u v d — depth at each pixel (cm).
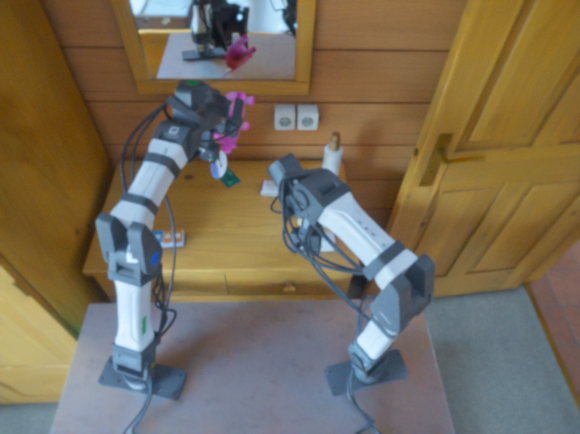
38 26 97.9
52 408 169.6
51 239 103.1
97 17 103.6
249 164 140.6
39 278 97.7
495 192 144.3
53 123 104.4
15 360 126.8
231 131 94.4
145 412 93.8
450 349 189.9
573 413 173.9
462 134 119.6
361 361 89.7
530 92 109.6
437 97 108.0
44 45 100.5
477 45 95.5
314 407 95.4
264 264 115.7
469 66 99.8
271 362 101.7
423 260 65.8
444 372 183.2
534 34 96.0
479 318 200.0
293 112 123.8
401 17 105.9
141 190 75.7
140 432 91.2
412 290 69.4
